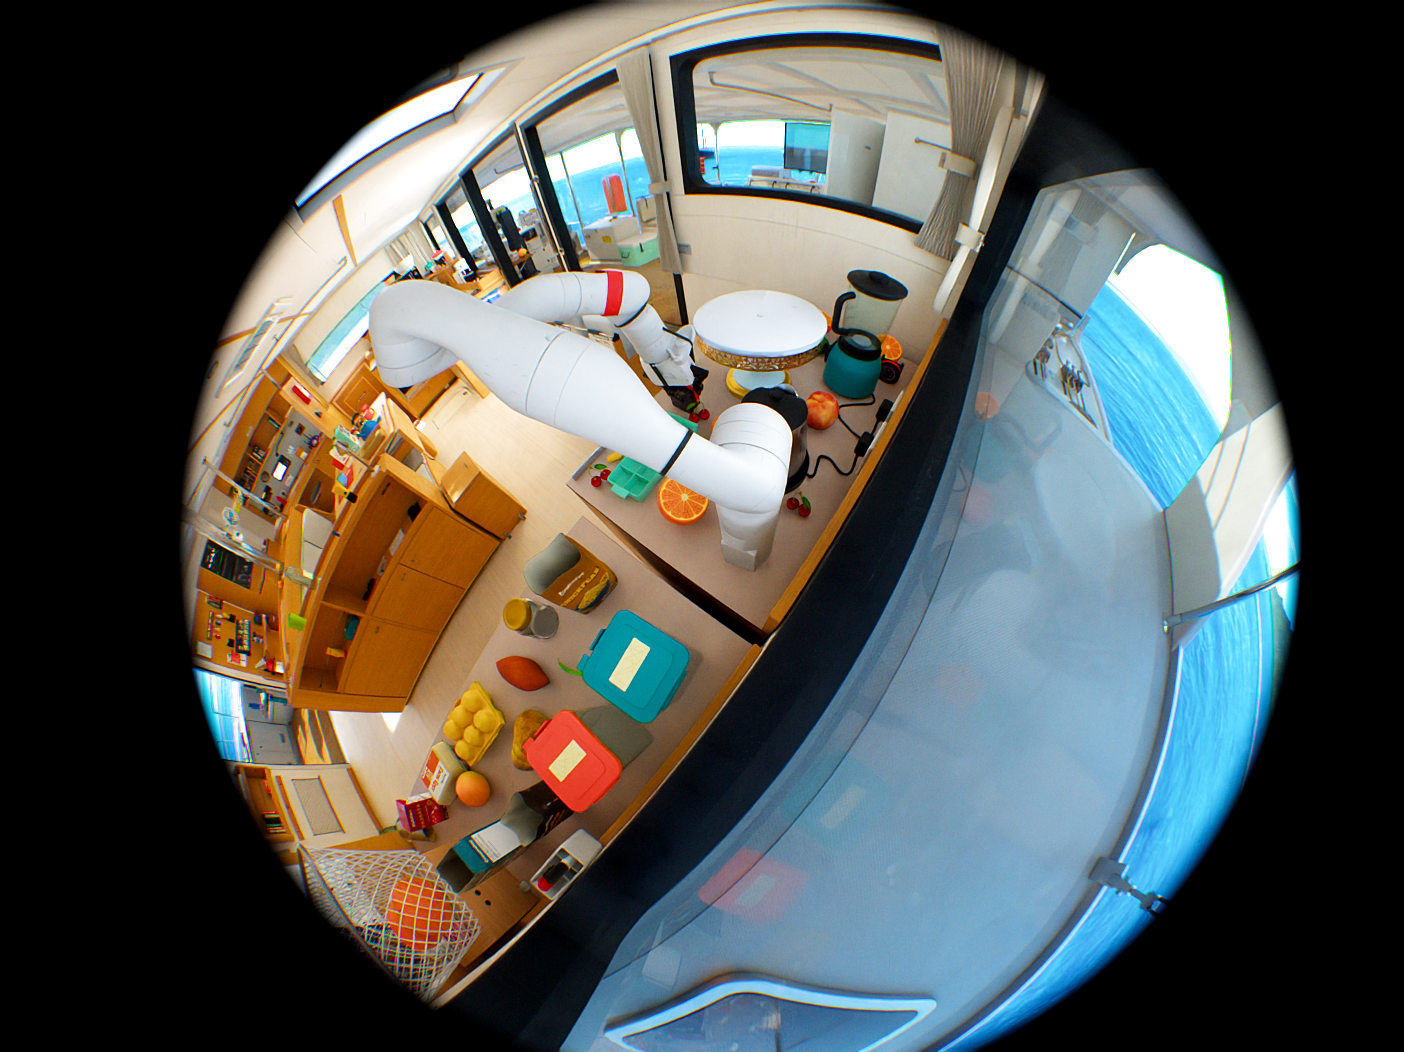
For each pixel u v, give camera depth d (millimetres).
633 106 302
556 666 524
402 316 122
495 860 241
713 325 565
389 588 932
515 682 456
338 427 883
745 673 438
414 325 132
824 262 706
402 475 863
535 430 1929
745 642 540
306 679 459
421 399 2076
